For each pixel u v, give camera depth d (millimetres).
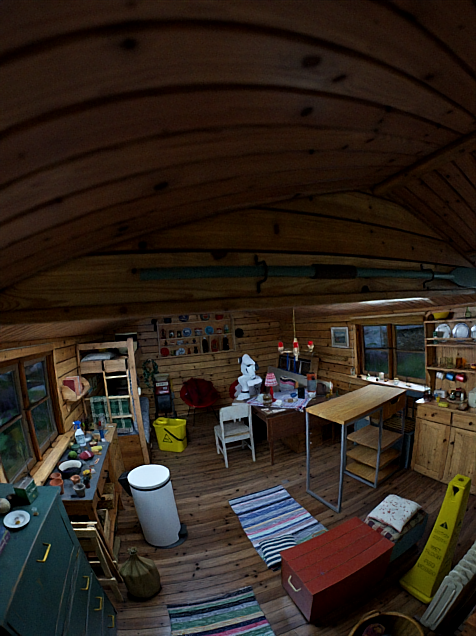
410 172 772
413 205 1008
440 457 1870
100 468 1621
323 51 208
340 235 879
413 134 492
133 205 474
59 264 577
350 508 1888
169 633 737
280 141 423
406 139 523
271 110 319
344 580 870
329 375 4309
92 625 511
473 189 739
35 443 1400
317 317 4575
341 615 797
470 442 1588
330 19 156
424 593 710
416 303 2462
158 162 364
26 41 87
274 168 540
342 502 2007
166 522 1621
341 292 859
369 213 948
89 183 333
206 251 727
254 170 520
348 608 838
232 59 202
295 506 2076
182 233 693
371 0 125
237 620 869
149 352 4998
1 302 513
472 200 799
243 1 127
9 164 202
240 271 682
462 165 659
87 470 1479
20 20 66
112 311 605
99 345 2876
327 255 864
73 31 108
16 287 531
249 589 1136
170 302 659
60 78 142
